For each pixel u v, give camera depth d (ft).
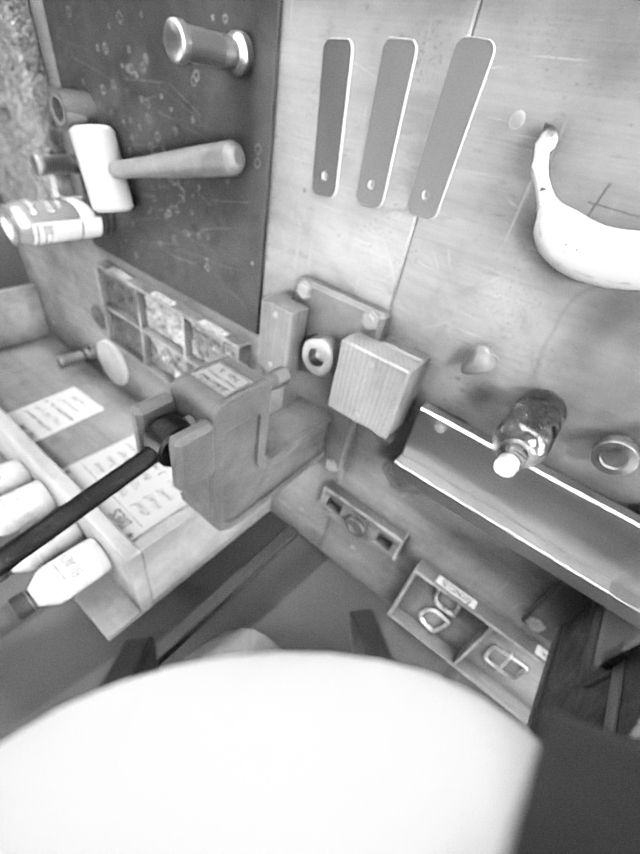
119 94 1.590
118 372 2.723
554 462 1.174
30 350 3.065
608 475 1.098
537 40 0.823
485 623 1.532
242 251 1.552
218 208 1.530
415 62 0.961
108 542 1.557
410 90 0.991
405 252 1.177
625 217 0.853
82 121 1.690
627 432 1.024
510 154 0.924
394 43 0.963
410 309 1.243
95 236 1.968
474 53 0.882
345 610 2.236
